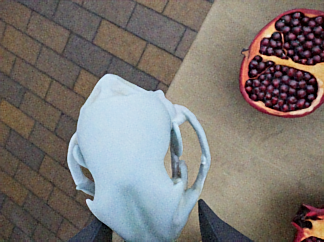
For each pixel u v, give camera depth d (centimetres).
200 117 32.5
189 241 34.7
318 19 23.4
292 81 24.6
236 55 30.4
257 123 30.5
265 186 30.9
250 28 29.6
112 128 12.9
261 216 31.4
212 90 31.7
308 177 29.4
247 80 25.9
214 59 31.2
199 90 32.2
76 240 12.7
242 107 30.8
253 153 31.0
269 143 30.3
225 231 12.9
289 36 24.3
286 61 24.7
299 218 25.9
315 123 28.6
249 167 31.3
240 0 29.7
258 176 31.1
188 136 33.2
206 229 14.6
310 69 24.1
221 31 30.7
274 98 25.3
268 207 31.1
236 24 30.1
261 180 31.0
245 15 29.7
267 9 28.9
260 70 25.4
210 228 13.7
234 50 30.4
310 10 23.6
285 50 24.6
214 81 31.5
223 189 32.5
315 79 24.1
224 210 32.8
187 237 34.7
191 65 32.2
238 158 31.6
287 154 29.8
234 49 30.4
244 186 31.7
